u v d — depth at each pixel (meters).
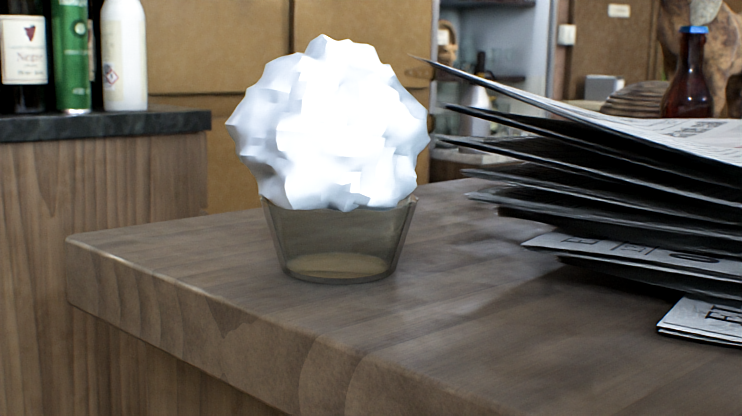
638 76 3.711
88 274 0.626
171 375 0.806
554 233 0.553
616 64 3.568
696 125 0.768
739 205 0.449
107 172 1.347
